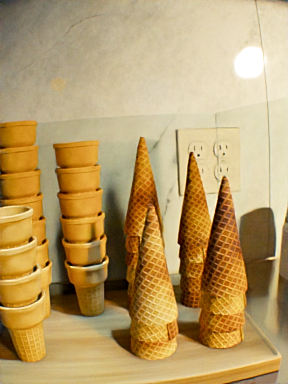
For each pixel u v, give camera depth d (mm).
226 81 533
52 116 509
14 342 300
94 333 362
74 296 460
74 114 513
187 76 524
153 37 506
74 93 507
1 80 488
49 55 491
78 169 357
